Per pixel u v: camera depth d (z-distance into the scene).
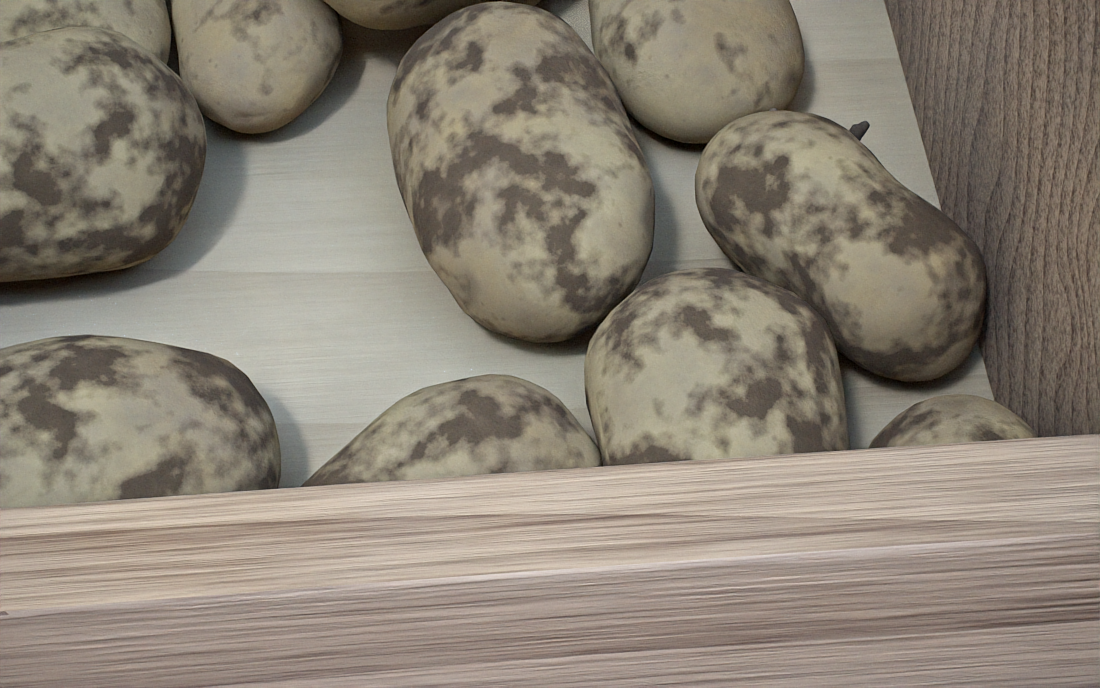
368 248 0.683
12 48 0.627
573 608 0.384
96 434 0.570
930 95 0.700
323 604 0.375
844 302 0.616
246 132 0.700
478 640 0.390
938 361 0.629
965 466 0.390
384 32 0.741
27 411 0.569
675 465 0.389
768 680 0.411
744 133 0.639
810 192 0.621
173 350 0.596
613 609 0.386
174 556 0.375
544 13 0.670
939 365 0.631
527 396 0.591
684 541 0.379
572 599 0.382
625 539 0.379
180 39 0.699
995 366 0.646
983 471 0.389
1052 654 0.413
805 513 0.383
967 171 0.663
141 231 0.640
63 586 0.371
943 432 0.562
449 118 0.645
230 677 0.391
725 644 0.399
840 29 0.747
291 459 0.633
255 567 0.374
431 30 0.682
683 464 0.389
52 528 0.378
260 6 0.685
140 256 0.650
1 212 0.619
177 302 0.668
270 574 0.373
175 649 0.382
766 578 0.383
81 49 0.631
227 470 0.582
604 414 0.592
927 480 0.388
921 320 0.615
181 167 0.645
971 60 0.652
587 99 0.645
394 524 0.380
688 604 0.387
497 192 0.624
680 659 0.402
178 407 0.579
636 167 0.634
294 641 0.384
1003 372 0.638
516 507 0.382
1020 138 0.609
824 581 0.385
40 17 0.667
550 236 0.617
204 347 0.657
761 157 0.630
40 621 0.371
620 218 0.623
